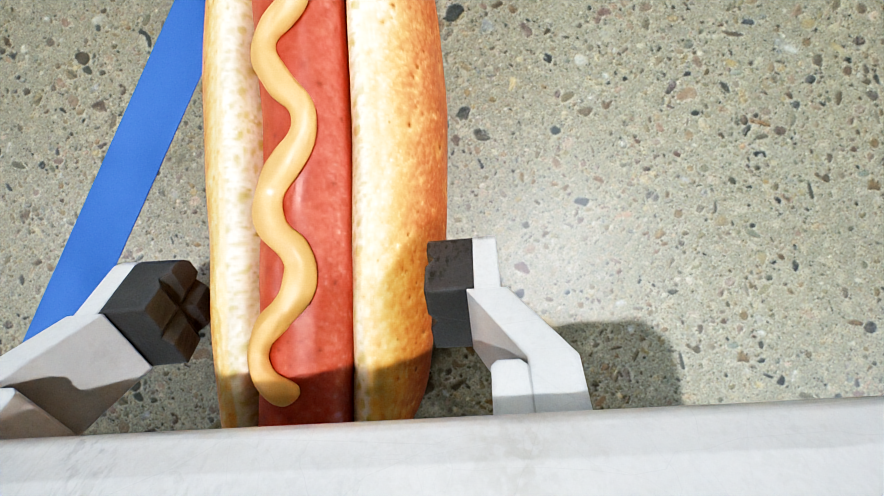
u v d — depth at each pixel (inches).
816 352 5.08
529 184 5.32
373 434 2.21
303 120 3.49
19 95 5.78
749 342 5.13
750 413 2.12
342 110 3.83
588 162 5.28
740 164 5.17
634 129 5.25
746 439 2.01
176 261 3.94
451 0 5.42
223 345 3.79
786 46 5.15
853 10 5.11
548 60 5.33
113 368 3.69
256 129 3.94
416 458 2.08
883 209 5.06
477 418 2.26
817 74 5.12
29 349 3.26
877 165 5.07
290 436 2.25
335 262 3.70
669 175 5.22
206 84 3.92
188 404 5.57
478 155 5.37
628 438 2.07
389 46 3.80
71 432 3.35
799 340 5.10
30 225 5.74
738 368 5.14
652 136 5.24
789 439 1.99
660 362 5.20
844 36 5.11
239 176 3.78
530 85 5.34
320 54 3.69
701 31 5.22
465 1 5.41
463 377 5.35
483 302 3.21
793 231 5.12
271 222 3.49
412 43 3.99
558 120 5.31
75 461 2.24
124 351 3.73
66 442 2.36
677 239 5.20
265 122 3.78
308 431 2.27
